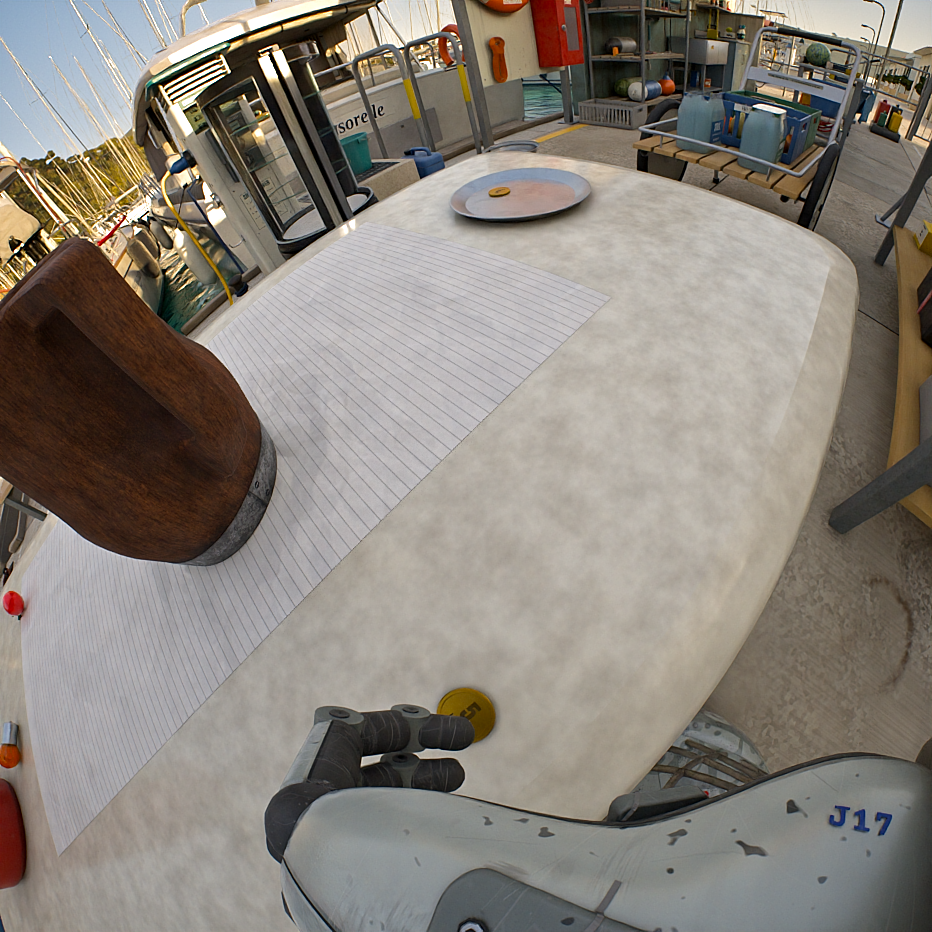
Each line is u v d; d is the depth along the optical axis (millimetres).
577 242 280
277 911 80
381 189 1510
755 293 218
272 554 185
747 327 203
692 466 166
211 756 128
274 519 197
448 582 163
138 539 126
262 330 308
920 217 1199
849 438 708
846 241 1125
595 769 112
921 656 406
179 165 945
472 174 414
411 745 86
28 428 75
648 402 189
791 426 165
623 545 156
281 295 336
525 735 122
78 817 97
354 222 399
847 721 412
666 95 2458
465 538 172
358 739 71
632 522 160
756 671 532
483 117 1945
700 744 359
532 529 168
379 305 280
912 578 495
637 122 2153
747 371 187
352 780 53
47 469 86
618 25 1990
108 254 3302
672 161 1270
